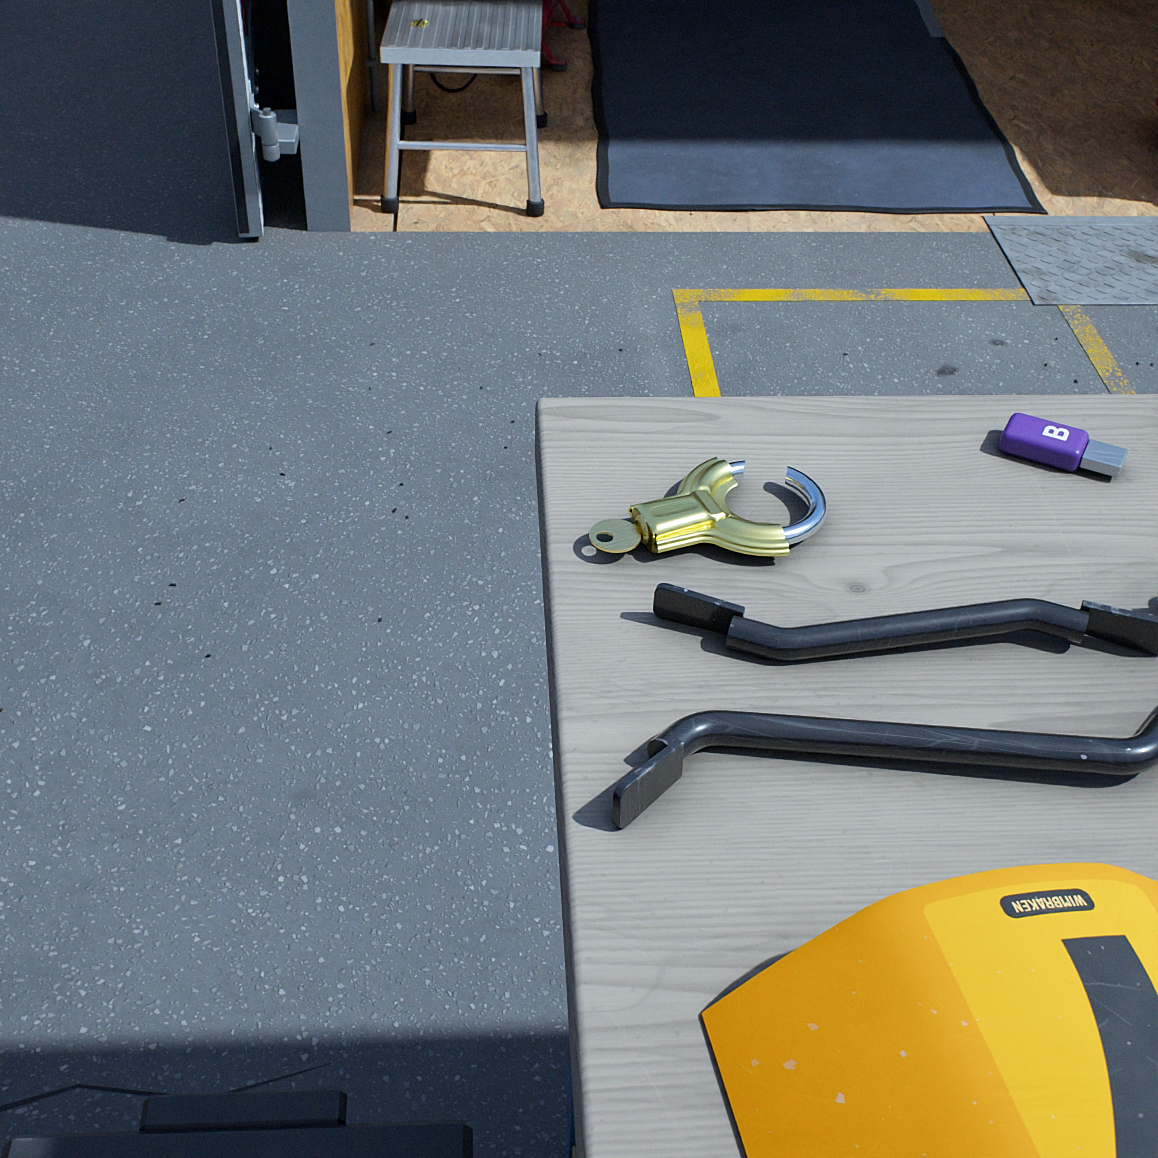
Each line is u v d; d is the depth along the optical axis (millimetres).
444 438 2258
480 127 3146
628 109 3231
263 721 1789
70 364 2388
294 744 1762
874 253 2758
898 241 2798
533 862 1636
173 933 1550
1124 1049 467
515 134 3123
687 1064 513
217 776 1719
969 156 3092
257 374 2381
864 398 841
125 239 2718
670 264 2703
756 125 3184
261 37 3382
